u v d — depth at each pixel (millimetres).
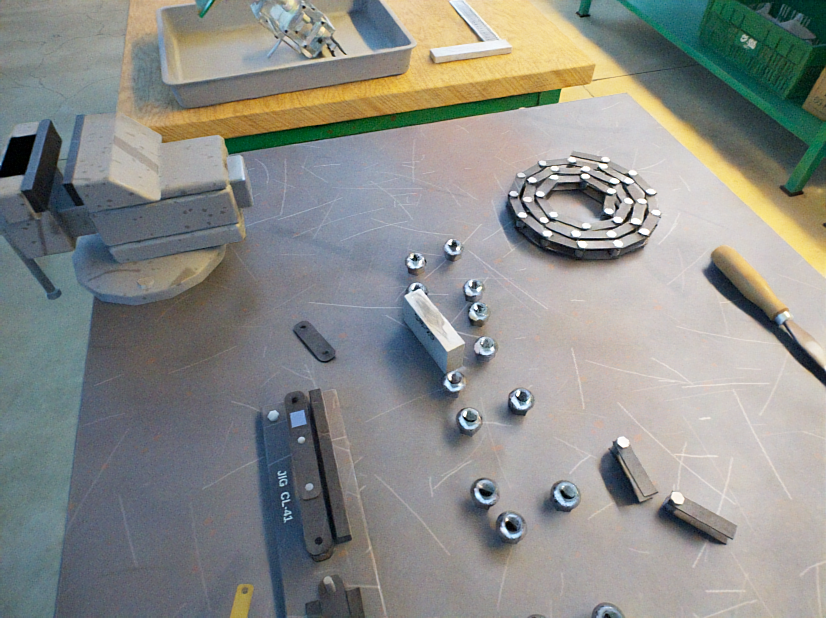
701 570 416
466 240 654
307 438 452
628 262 631
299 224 672
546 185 692
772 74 2207
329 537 403
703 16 2470
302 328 566
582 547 426
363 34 1015
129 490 454
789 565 418
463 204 698
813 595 405
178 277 590
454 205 696
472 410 483
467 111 984
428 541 429
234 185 579
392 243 650
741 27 2300
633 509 446
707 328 568
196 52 965
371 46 983
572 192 715
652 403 510
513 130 810
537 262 630
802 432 491
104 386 520
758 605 400
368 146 782
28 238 541
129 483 458
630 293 599
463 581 410
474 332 564
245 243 649
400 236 658
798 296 597
